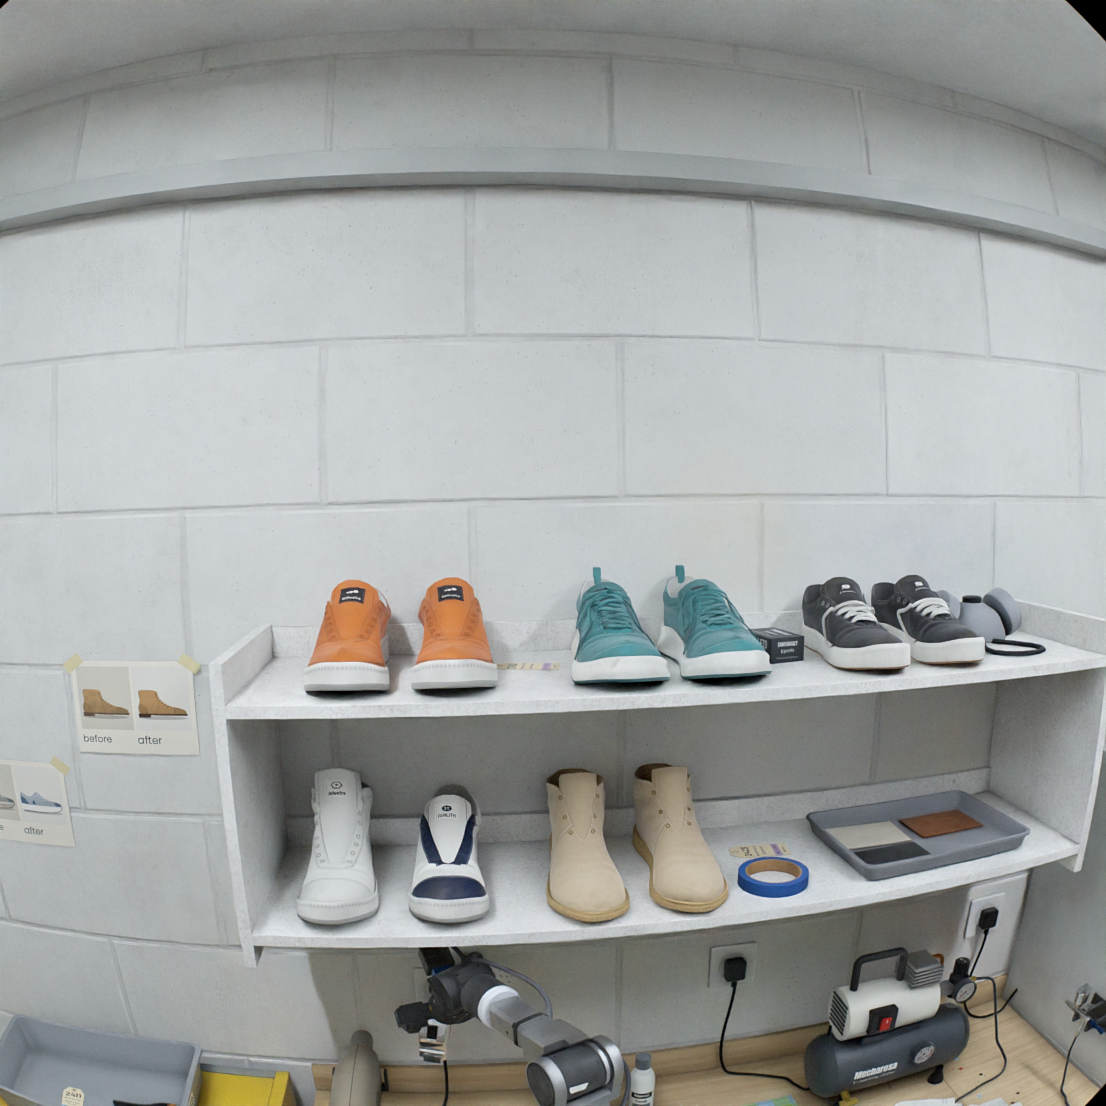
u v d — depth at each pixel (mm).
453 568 1309
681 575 1306
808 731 1386
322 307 1259
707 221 1303
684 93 1283
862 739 1398
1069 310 1380
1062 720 1212
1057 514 1405
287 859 1254
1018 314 1369
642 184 1267
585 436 1313
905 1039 1236
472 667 1018
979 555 1394
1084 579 1423
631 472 1324
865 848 1236
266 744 1203
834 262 1329
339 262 1256
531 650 1318
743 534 1348
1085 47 921
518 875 1215
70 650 1260
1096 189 1371
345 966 1344
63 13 910
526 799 1349
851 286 1335
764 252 1316
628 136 1281
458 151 1198
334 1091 1086
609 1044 881
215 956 1322
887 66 1282
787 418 1341
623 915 1083
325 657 1012
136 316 1231
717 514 1341
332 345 1269
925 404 1362
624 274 1298
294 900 1117
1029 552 1404
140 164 1207
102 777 1280
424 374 1282
